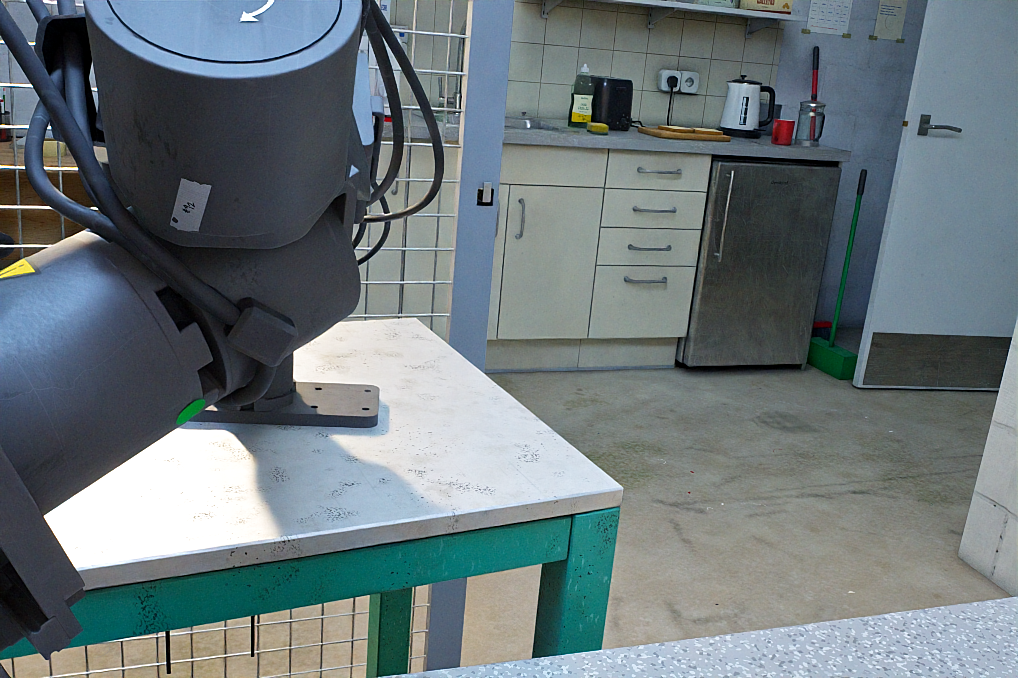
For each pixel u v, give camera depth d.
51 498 0.226
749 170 3.596
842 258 4.580
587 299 3.604
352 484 0.658
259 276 0.249
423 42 3.686
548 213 3.451
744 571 2.397
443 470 0.691
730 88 3.853
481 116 1.358
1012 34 3.474
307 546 0.591
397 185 3.213
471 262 1.421
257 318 0.238
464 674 0.490
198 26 0.193
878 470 3.070
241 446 0.700
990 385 3.919
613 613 2.172
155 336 0.231
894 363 3.812
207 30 0.193
